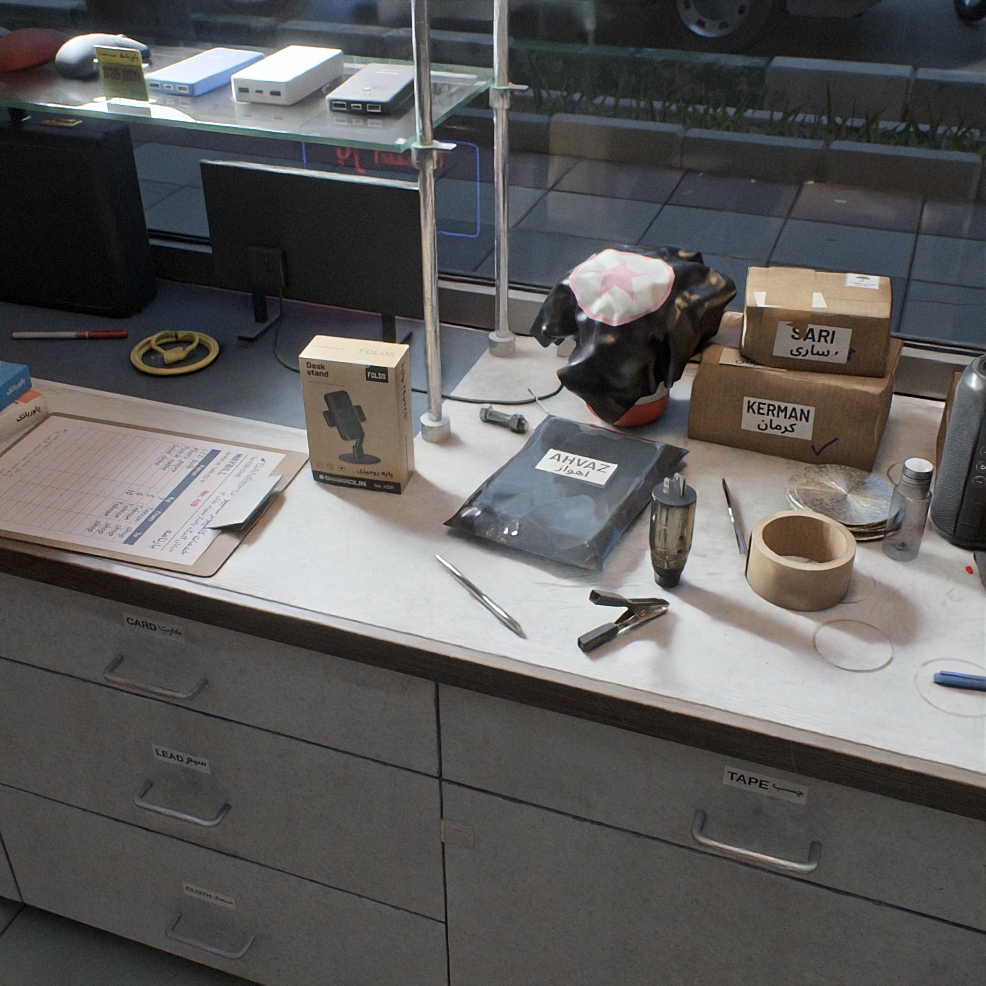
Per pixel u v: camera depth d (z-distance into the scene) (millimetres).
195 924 1474
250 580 1138
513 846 1183
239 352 1531
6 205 1567
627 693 1007
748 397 1289
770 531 1139
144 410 1409
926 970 1072
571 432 1302
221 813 1305
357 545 1184
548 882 1193
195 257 1685
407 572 1147
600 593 1027
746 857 1029
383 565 1156
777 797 1027
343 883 1319
